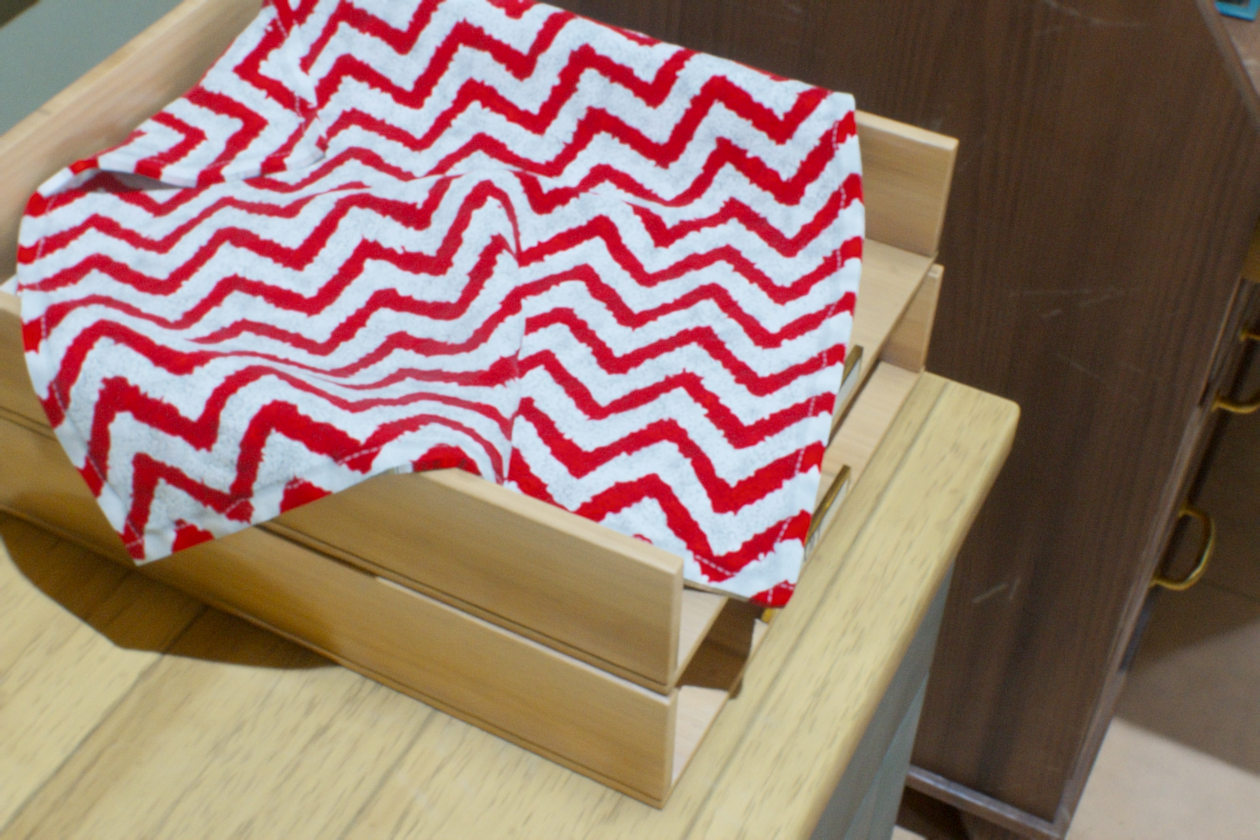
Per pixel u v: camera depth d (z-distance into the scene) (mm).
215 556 656
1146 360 1104
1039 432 1182
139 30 891
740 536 612
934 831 1549
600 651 580
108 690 652
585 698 598
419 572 601
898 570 704
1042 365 1145
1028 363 1149
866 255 741
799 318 678
